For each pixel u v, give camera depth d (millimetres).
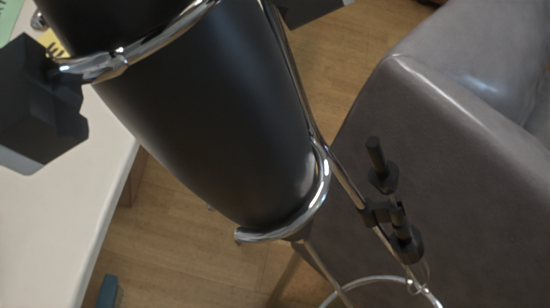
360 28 1748
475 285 624
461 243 607
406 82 562
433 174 590
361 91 616
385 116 600
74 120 92
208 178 118
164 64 92
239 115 106
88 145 407
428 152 581
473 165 548
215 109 102
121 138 418
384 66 574
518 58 688
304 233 160
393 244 209
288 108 119
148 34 81
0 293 321
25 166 90
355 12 1795
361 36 1724
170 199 1239
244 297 1134
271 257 1204
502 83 662
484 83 638
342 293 208
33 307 322
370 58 1668
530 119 931
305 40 1655
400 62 564
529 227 531
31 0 492
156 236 1176
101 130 418
